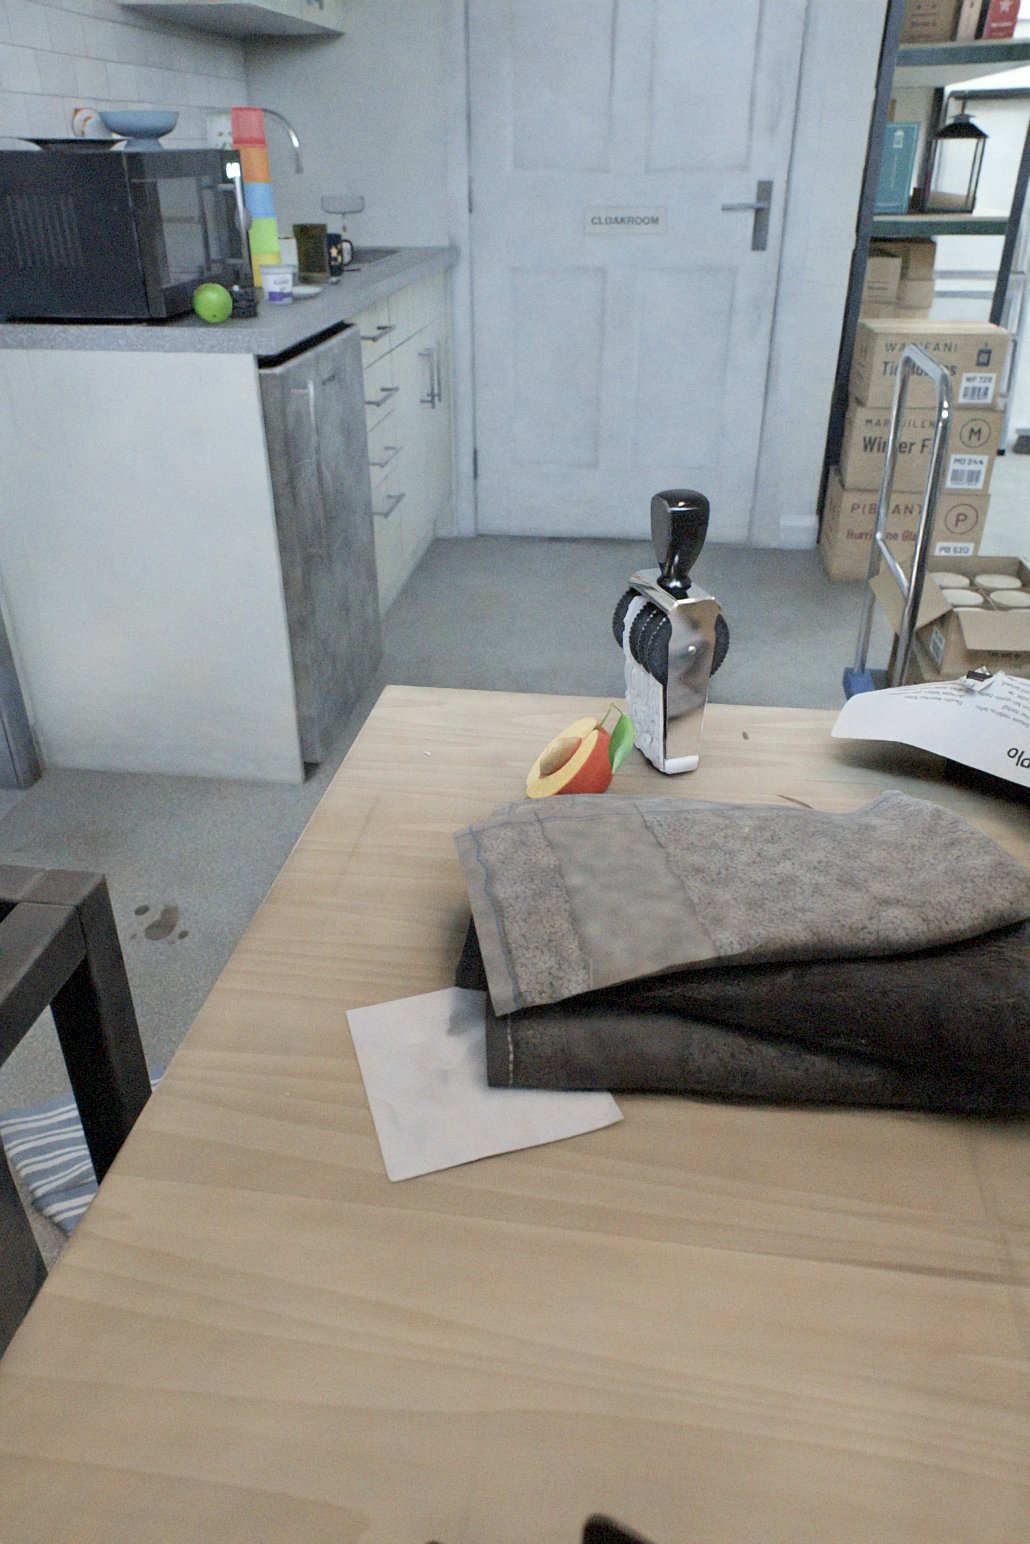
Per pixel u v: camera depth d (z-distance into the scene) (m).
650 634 0.540
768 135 3.149
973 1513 0.265
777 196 3.219
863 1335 0.303
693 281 3.372
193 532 2.104
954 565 2.227
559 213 3.326
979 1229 0.333
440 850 0.512
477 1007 0.417
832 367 3.420
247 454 2.013
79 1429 0.283
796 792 0.556
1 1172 0.472
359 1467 0.274
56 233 1.890
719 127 3.168
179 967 1.830
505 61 3.157
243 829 2.198
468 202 3.348
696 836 0.440
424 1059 0.394
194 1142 0.364
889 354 3.088
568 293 3.441
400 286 2.742
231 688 2.259
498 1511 0.265
